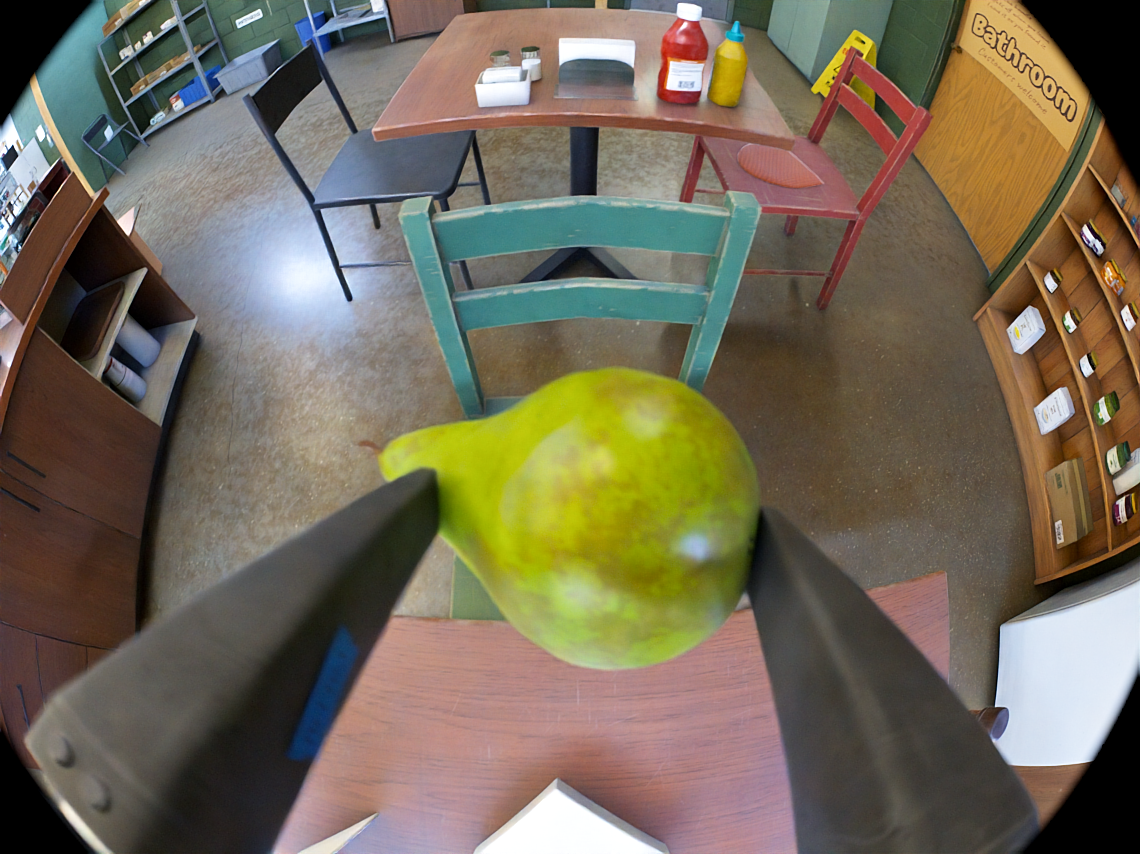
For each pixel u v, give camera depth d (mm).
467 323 610
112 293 1006
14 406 516
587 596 69
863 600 61
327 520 74
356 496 1201
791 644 65
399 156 1100
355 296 1472
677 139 1788
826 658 53
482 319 607
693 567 68
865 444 1211
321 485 1215
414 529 89
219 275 1587
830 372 1308
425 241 476
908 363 1318
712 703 342
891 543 1090
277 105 824
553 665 362
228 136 2192
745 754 319
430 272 515
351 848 280
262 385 1352
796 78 2206
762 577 84
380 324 1418
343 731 335
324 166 1829
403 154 1103
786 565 74
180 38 2001
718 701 342
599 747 332
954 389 1275
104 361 917
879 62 1768
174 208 1897
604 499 69
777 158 1060
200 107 2679
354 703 347
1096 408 704
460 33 886
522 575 74
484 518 83
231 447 1269
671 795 309
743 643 361
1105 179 384
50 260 584
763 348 1344
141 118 2601
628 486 68
